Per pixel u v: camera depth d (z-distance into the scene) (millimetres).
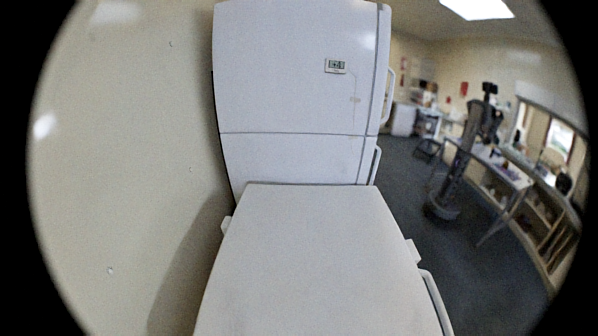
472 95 2233
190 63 398
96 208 124
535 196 713
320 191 634
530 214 865
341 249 410
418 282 294
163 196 337
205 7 361
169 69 311
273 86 514
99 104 125
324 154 643
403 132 4019
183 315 277
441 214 1346
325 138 611
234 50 444
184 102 412
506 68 1176
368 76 500
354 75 500
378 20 404
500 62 1267
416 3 1627
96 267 82
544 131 1569
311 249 409
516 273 503
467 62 2126
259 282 315
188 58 380
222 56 450
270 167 666
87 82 82
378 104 548
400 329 198
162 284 253
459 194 1857
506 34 823
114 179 179
